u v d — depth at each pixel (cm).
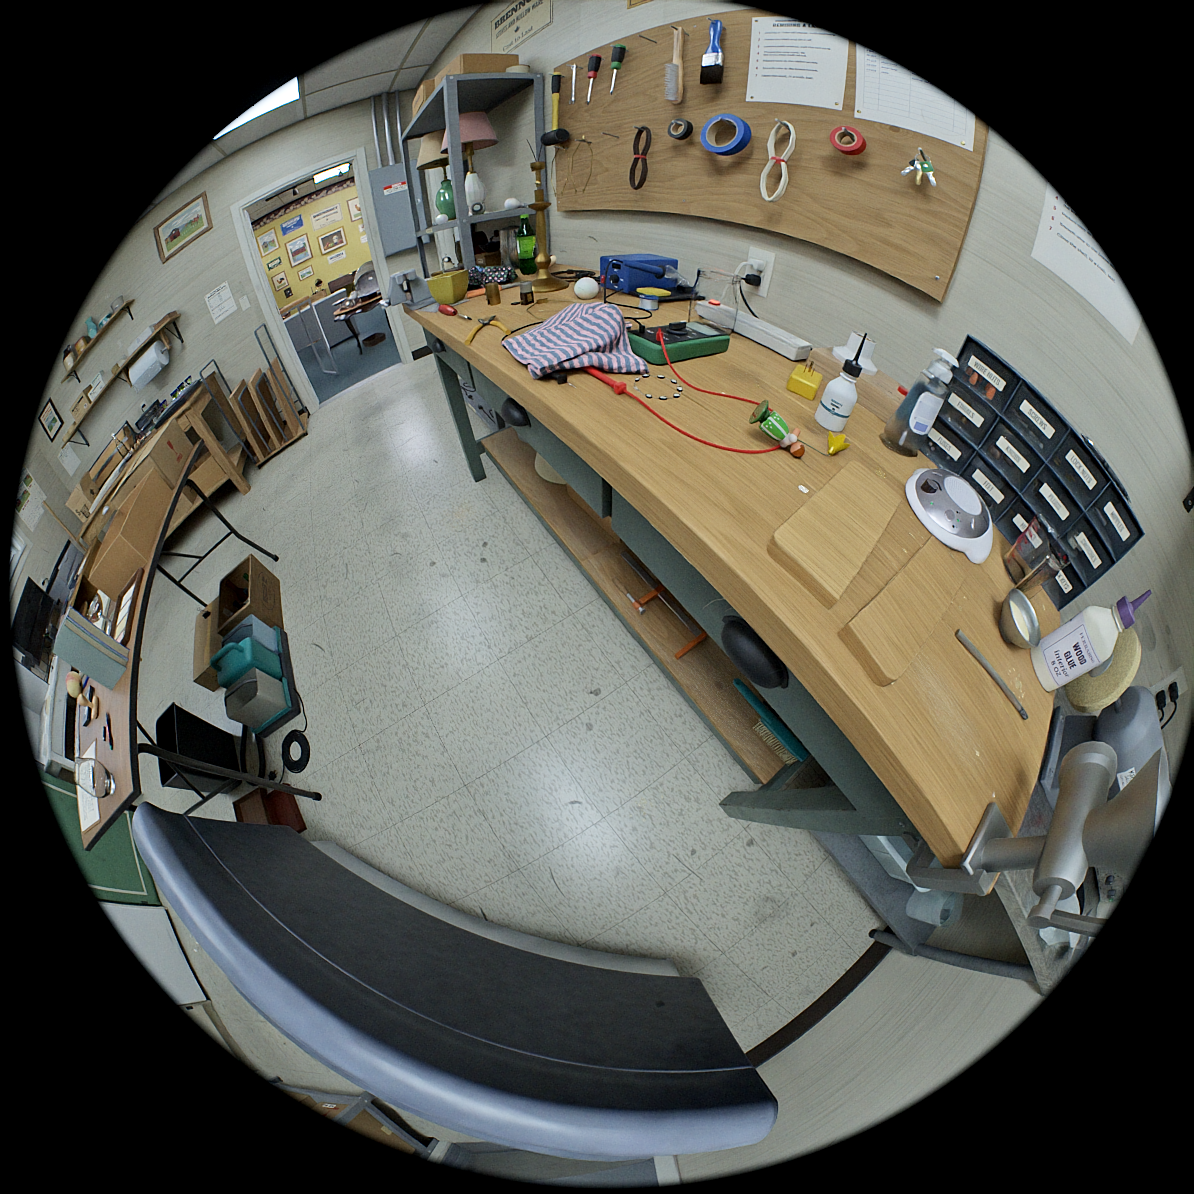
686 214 53.6
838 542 26.6
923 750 18.9
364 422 198.9
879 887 54.8
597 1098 11.5
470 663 115.2
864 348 40.7
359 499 157.3
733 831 88.0
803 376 41.7
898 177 16.3
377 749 97.5
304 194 183.5
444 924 53.9
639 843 87.2
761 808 64.4
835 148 19.3
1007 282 15.8
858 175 21.4
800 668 25.5
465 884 77.7
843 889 73.0
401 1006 21.2
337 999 15.6
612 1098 11.6
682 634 98.3
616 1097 11.8
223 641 85.7
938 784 17.3
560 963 50.8
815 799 48.2
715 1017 32.0
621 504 45.3
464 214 71.3
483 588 130.3
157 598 121.9
